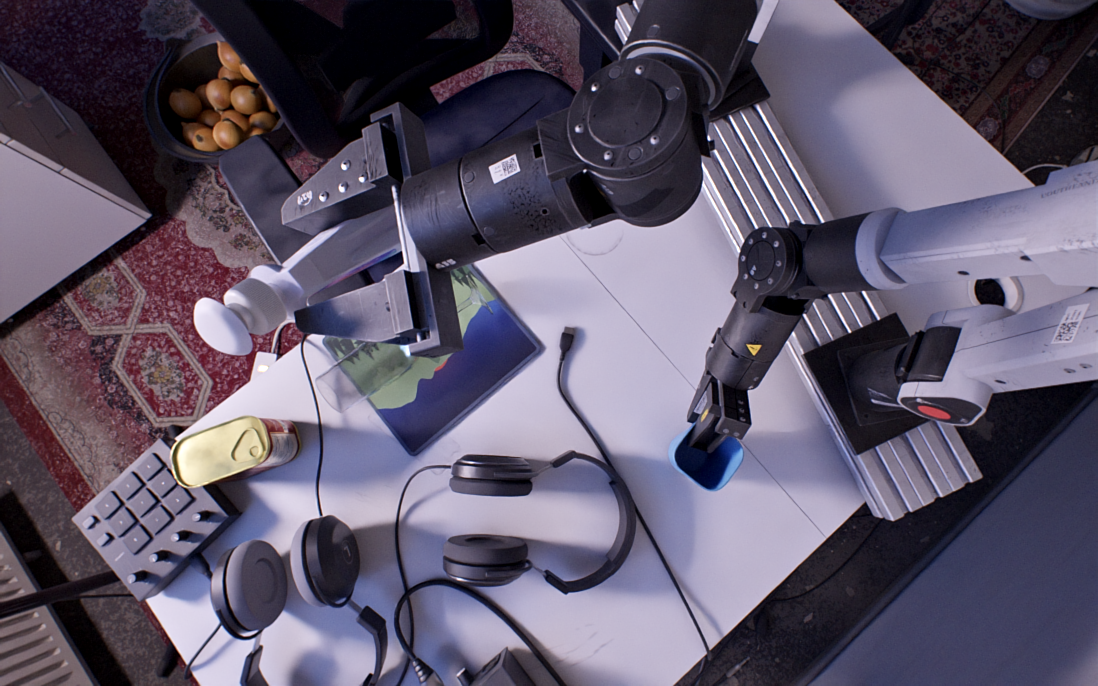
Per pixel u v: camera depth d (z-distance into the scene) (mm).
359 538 647
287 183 776
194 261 1562
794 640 1370
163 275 1554
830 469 662
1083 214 272
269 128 1577
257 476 661
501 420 674
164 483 627
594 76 262
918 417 628
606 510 653
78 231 1398
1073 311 369
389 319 305
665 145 241
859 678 1217
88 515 623
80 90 1669
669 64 260
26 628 1222
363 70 921
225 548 645
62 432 1468
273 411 677
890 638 1251
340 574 570
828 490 658
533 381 684
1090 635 924
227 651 624
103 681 1354
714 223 724
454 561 567
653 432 671
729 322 508
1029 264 303
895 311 701
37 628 1246
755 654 1364
